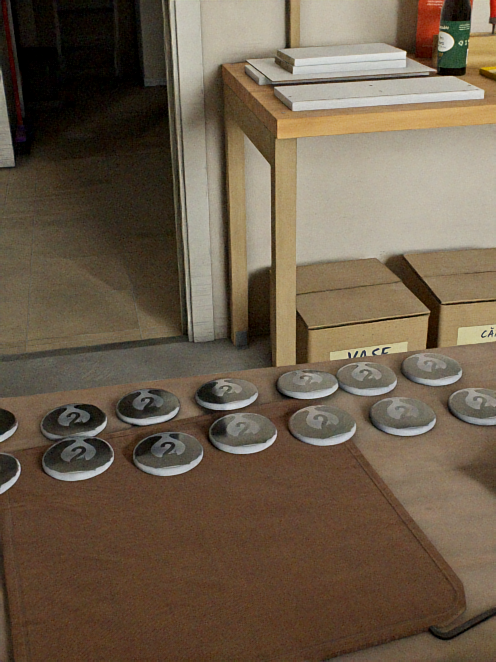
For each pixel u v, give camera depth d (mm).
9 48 4235
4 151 4121
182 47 2140
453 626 534
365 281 2255
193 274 2417
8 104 4464
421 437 718
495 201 2514
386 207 2454
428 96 1736
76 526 619
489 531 612
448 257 2401
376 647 520
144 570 577
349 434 709
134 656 512
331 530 609
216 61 2182
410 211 2475
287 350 1897
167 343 2512
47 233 3353
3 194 3803
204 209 2338
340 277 2285
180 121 2231
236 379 797
